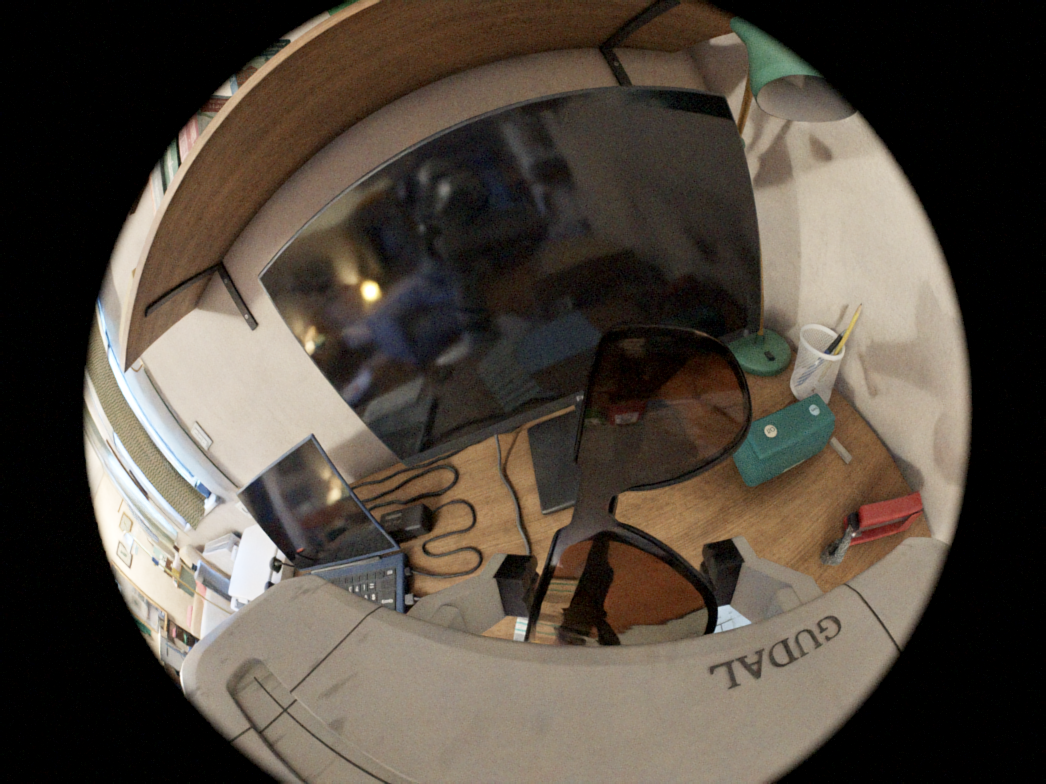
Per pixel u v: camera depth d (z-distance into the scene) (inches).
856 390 9.06
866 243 4.38
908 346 3.73
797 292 12.11
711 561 2.65
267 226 9.58
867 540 4.85
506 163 6.85
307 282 8.05
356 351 10.35
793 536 7.93
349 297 8.90
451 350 11.05
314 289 8.31
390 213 7.32
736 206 7.68
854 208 3.91
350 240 7.56
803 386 12.13
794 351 14.79
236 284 10.85
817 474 8.85
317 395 17.87
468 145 6.25
